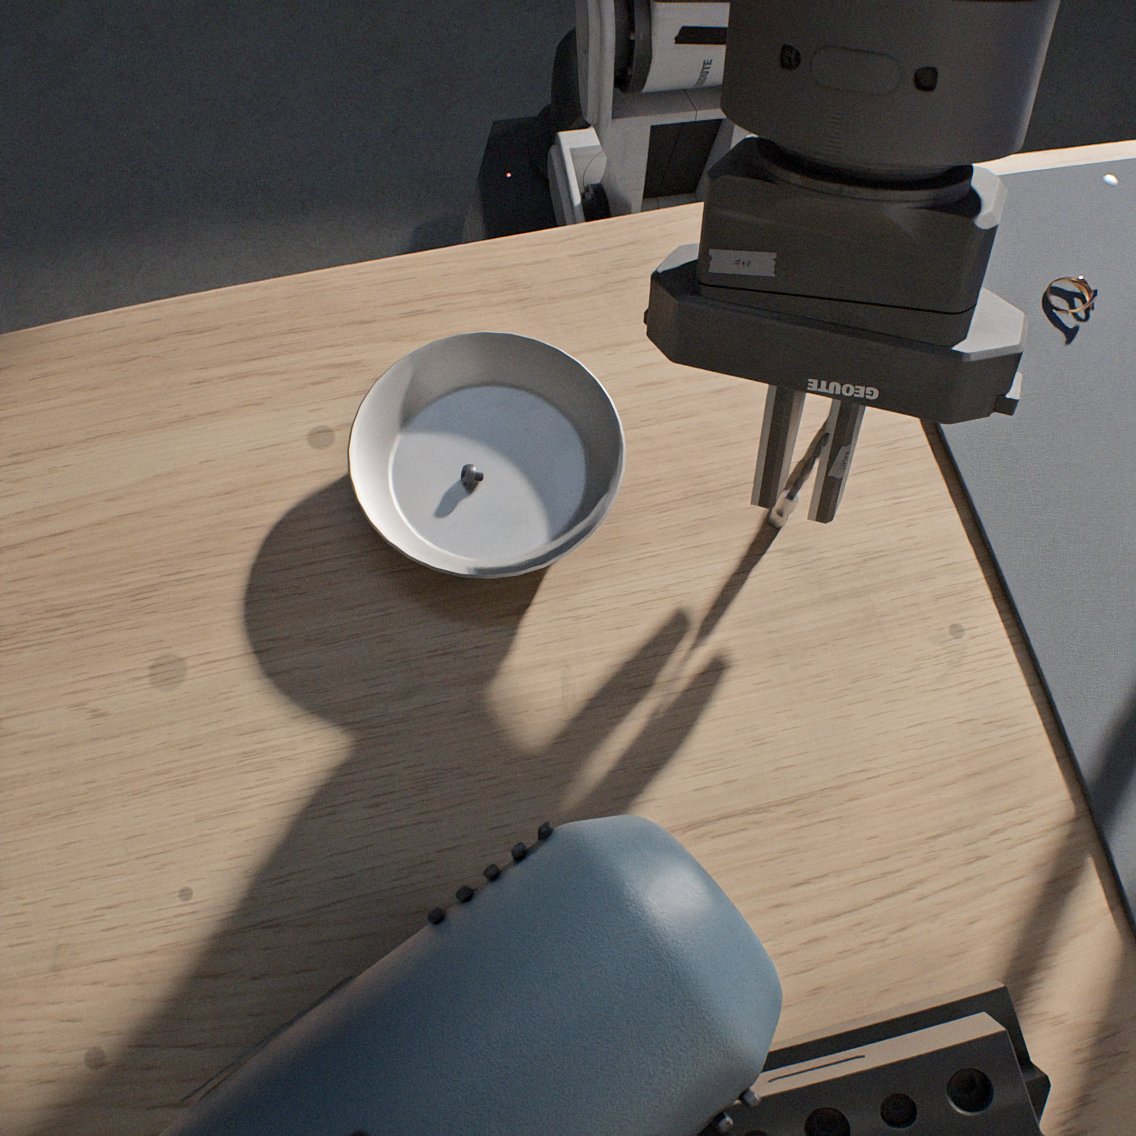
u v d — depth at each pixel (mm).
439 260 443
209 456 406
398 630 382
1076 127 1671
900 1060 251
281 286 436
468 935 161
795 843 357
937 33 228
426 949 164
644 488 406
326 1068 150
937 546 400
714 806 361
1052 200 462
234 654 377
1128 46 1752
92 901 343
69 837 351
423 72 1665
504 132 1404
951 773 368
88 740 364
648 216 455
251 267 1514
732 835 358
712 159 1023
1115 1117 326
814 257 290
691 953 153
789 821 360
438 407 407
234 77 1655
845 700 377
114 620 380
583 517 383
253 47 1681
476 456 400
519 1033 147
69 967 335
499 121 1411
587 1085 145
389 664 377
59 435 408
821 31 236
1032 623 385
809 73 244
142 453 406
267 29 1698
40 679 371
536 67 1675
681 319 317
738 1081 157
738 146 307
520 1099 144
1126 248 453
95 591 384
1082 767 365
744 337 311
